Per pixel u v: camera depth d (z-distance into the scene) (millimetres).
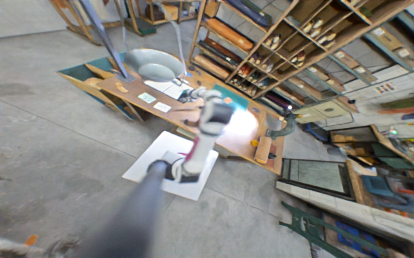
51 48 1421
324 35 1182
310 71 1627
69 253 804
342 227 1468
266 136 930
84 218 900
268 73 1753
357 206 995
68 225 857
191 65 931
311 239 1152
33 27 1398
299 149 2317
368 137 2600
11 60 1208
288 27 1508
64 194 919
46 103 1148
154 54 512
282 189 1591
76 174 996
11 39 1301
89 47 1625
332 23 1138
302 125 2802
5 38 1284
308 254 1411
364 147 2936
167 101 736
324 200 1183
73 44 1555
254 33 1719
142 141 1312
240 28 1733
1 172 857
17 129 990
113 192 1029
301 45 1458
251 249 1215
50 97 1184
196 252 1047
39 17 1381
